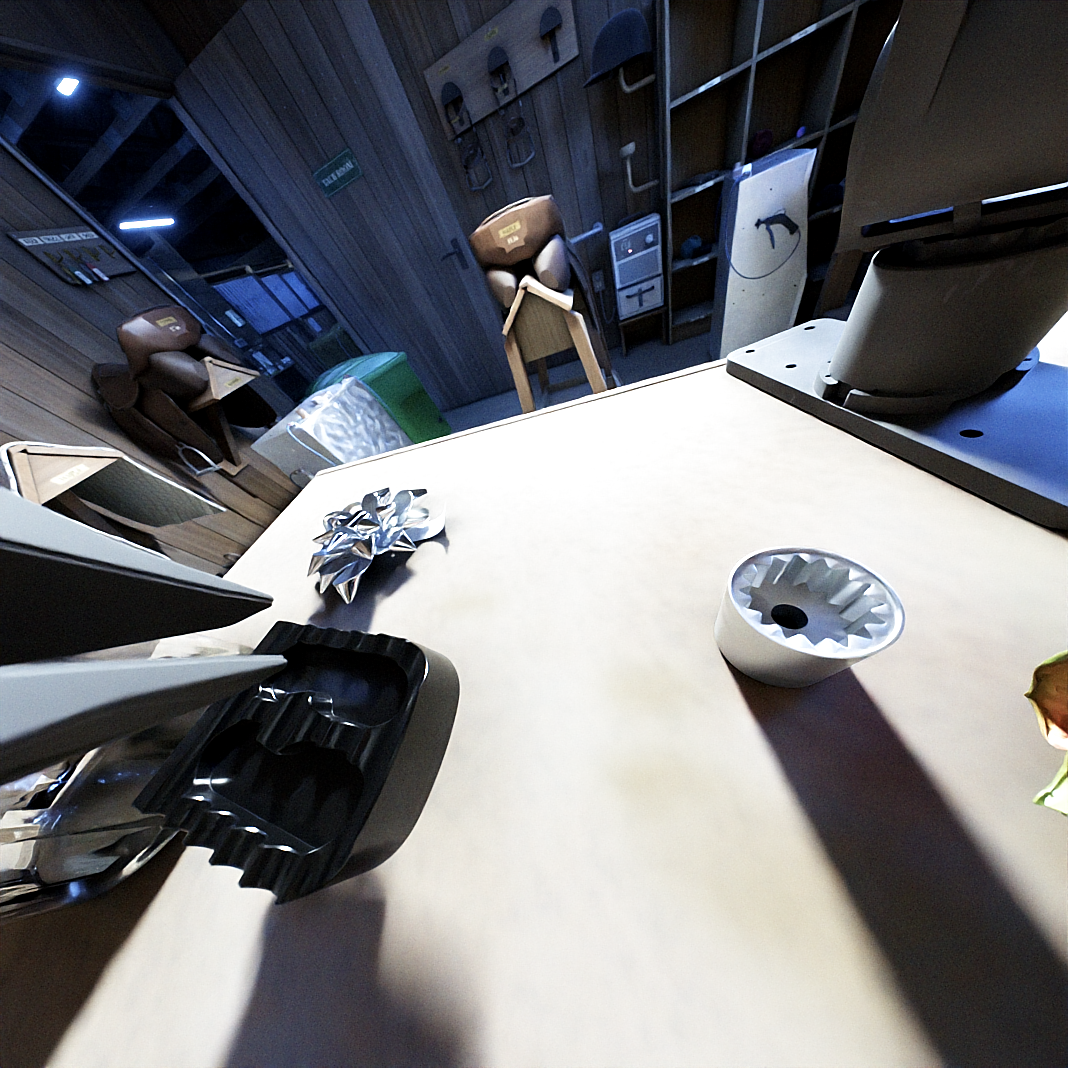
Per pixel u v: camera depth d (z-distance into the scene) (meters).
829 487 0.137
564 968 0.076
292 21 1.354
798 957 0.067
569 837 0.091
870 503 0.126
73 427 1.093
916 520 0.116
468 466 0.264
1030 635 0.086
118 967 0.108
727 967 0.069
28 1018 0.107
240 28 1.377
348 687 0.090
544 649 0.132
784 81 1.499
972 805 0.072
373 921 0.094
